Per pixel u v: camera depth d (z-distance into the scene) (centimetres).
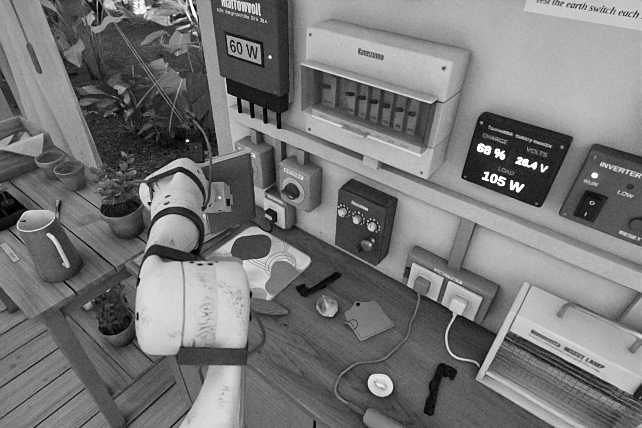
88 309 187.6
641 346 73.2
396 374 94.8
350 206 104.4
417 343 101.4
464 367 96.6
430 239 101.9
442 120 76.4
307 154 112.0
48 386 183.1
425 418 87.1
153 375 188.4
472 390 92.3
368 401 89.7
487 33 71.2
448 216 95.2
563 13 63.2
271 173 125.4
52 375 187.1
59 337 128.0
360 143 89.6
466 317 99.9
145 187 64.8
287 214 126.7
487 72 74.3
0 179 165.0
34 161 172.5
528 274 89.7
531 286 83.7
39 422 171.0
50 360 192.8
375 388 89.7
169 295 37.6
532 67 69.5
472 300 96.0
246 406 121.9
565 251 79.3
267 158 120.9
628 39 60.1
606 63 63.0
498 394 91.7
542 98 70.9
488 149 77.6
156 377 187.7
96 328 181.4
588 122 68.4
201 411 41.1
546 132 71.4
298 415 97.4
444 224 97.0
